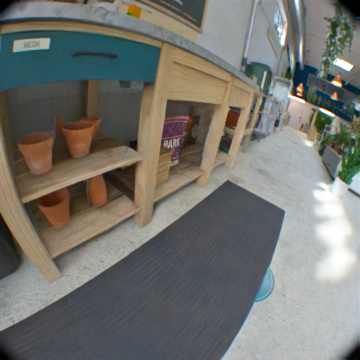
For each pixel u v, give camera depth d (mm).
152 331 453
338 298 536
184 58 551
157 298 573
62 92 776
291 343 389
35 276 494
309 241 956
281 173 1956
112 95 1064
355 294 521
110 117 1147
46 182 418
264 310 552
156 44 430
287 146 3667
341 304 495
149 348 393
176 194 1205
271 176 1800
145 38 390
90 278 583
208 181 1438
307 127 10365
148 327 464
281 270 746
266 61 3225
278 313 532
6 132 544
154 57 452
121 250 743
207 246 847
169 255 766
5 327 242
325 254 848
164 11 894
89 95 847
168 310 536
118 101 1129
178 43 461
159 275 666
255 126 3185
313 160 3212
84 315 440
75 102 878
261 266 762
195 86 722
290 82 4107
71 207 721
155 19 908
